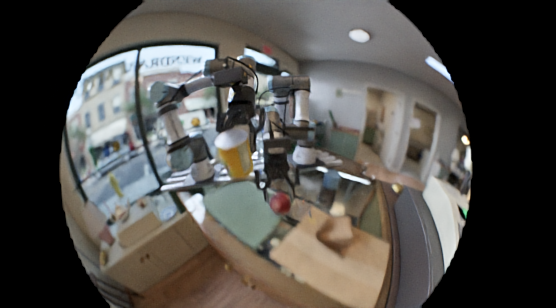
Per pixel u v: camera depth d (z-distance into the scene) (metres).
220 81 0.199
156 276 0.517
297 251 0.242
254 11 0.637
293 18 0.769
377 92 3.237
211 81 0.338
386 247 0.176
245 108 0.283
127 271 0.273
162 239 0.625
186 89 0.326
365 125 3.985
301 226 0.307
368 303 0.077
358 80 1.870
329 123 2.886
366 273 0.144
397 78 1.111
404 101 1.254
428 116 1.587
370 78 1.637
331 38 1.091
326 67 2.189
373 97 3.533
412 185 1.470
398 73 1.014
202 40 0.758
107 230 0.292
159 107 0.252
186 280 0.664
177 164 0.337
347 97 2.270
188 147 0.346
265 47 1.467
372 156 3.038
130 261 0.335
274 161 0.333
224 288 0.677
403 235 0.161
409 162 2.542
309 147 0.570
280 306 0.543
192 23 0.509
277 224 0.324
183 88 0.316
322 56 1.937
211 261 0.906
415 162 2.515
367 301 0.082
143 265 0.436
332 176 0.301
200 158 0.480
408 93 1.069
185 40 0.630
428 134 1.871
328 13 0.492
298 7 0.515
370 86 1.743
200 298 0.541
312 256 0.224
